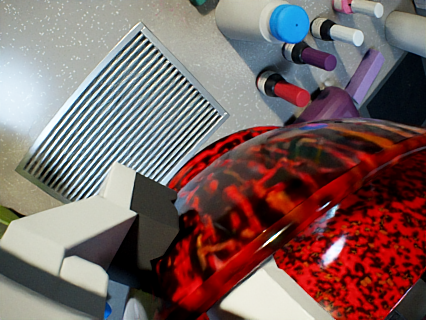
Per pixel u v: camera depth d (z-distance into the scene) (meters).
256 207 0.054
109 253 0.053
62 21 0.289
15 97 0.297
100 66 0.330
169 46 0.357
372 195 0.129
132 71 0.350
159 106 0.384
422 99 2.032
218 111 0.423
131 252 0.058
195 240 0.057
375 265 0.138
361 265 0.141
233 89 0.419
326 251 0.145
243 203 0.057
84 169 0.376
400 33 0.470
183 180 0.105
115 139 0.414
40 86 0.307
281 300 0.056
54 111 0.326
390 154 0.053
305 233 0.137
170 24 0.346
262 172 0.062
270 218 0.050
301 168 0.057
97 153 0.410
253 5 0.310
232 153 0.081
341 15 0.446
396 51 0.539
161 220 0.057
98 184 0.428
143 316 0.056
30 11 0.267
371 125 0.066
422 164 0.099
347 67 0.495
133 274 0.060
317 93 0.488
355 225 0.139
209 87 0.403
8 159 0.319
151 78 0.365
